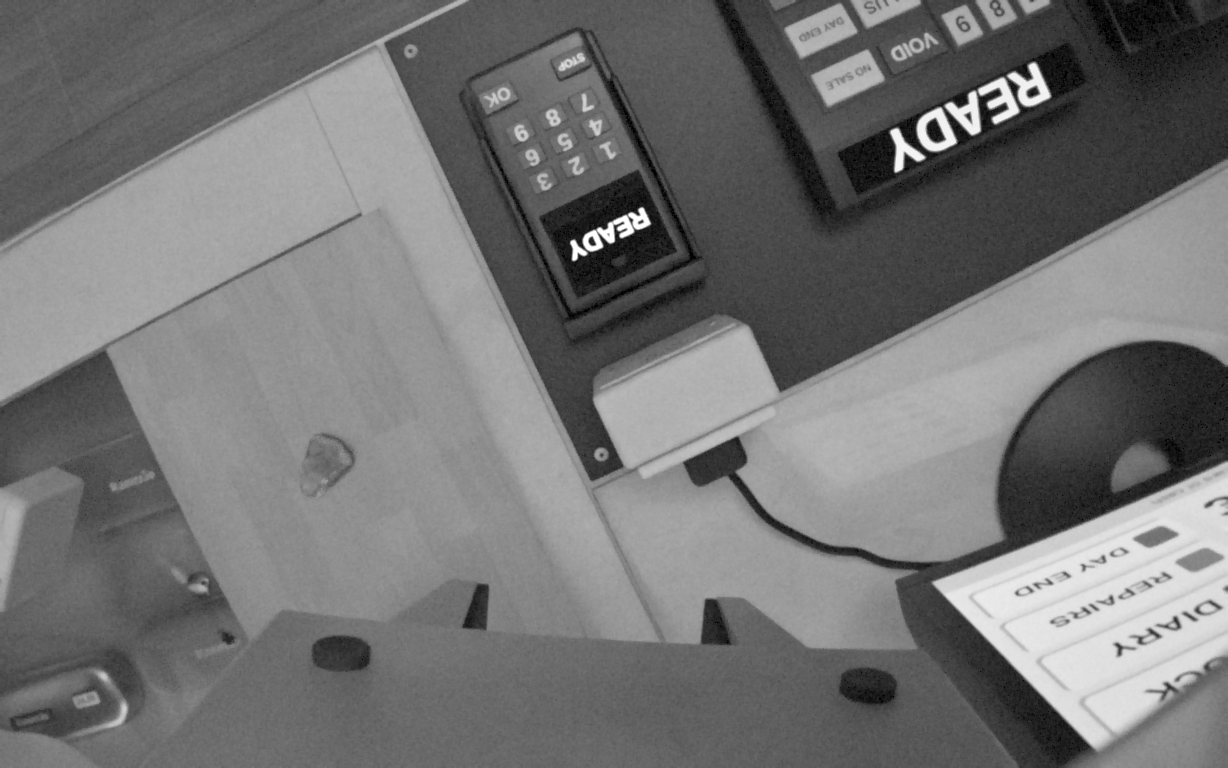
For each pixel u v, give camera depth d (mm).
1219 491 502
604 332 657
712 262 654
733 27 638
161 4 1583
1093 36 644
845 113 601
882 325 654
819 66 606
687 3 649
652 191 614
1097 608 437
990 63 595
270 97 660
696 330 613
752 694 99
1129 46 619
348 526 660
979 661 430
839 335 654
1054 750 339
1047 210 649
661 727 91
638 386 563
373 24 1578
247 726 84
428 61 653
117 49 1587
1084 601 449
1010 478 642
